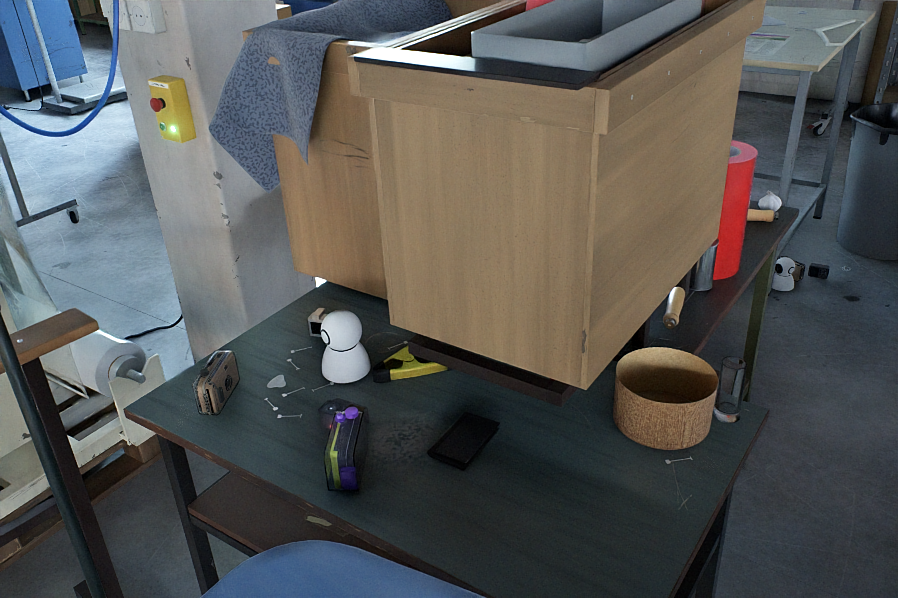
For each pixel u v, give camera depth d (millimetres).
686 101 1230
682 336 1540
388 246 1291
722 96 1376
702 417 1245
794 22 3231
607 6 1365
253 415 1394
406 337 1585
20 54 5968
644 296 1304
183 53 2195
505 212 1127
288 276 2711
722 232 1665
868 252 3392
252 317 2619
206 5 2180
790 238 3262
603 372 1452
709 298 1655
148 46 2266
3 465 2242
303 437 1336
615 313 1208
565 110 983
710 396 1232
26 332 1567
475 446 1265
